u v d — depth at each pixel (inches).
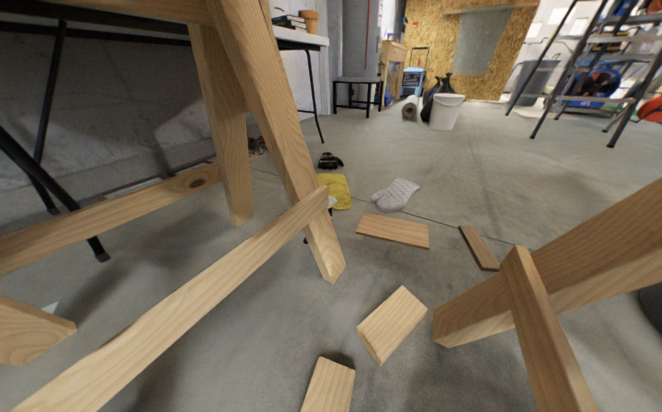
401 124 94.22
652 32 94.04
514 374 17.28
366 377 17.04
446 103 79.54
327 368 16.36
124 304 22.12
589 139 76.03
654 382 16.91
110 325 20.32
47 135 34.10
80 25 29.61
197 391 16.23
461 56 163.74
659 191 9.20
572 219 35.26
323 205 21.03
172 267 26.24
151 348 10.02
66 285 23.98
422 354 18.45
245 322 20.65
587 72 88.20
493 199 40.50
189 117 52.17
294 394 16.13
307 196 18.98
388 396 16.07
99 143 39.55
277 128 16.71
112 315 21.13
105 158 40.80
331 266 23.87
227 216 35.27
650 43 95.45
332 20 93.84
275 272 25.71
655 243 8.47
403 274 25.60
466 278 25.17
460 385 16.66
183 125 51.44
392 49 122.73
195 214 35.68
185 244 29.65
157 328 9.98
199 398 15.89
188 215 35.43
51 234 15.76
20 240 14.63
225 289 13.00
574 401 7.43
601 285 9.99
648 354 18.57
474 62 161.92
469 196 41.39
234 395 16.05
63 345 18.84
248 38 14.34
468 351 18.67
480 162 56.52
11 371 17.21
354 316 21.22
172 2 12.12
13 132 31.32
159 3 11.68
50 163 35.10
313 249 22.50
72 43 33.91
